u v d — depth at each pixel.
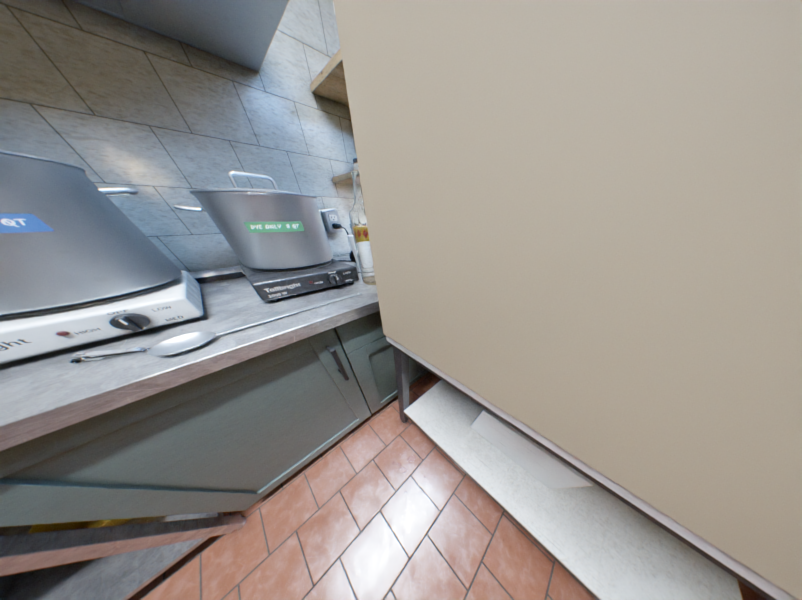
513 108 0.107
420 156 0.159
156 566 0.454
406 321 0.325
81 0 0.330
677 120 0.077
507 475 0.570
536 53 0.092
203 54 0.434
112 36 0.365
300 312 0.388
